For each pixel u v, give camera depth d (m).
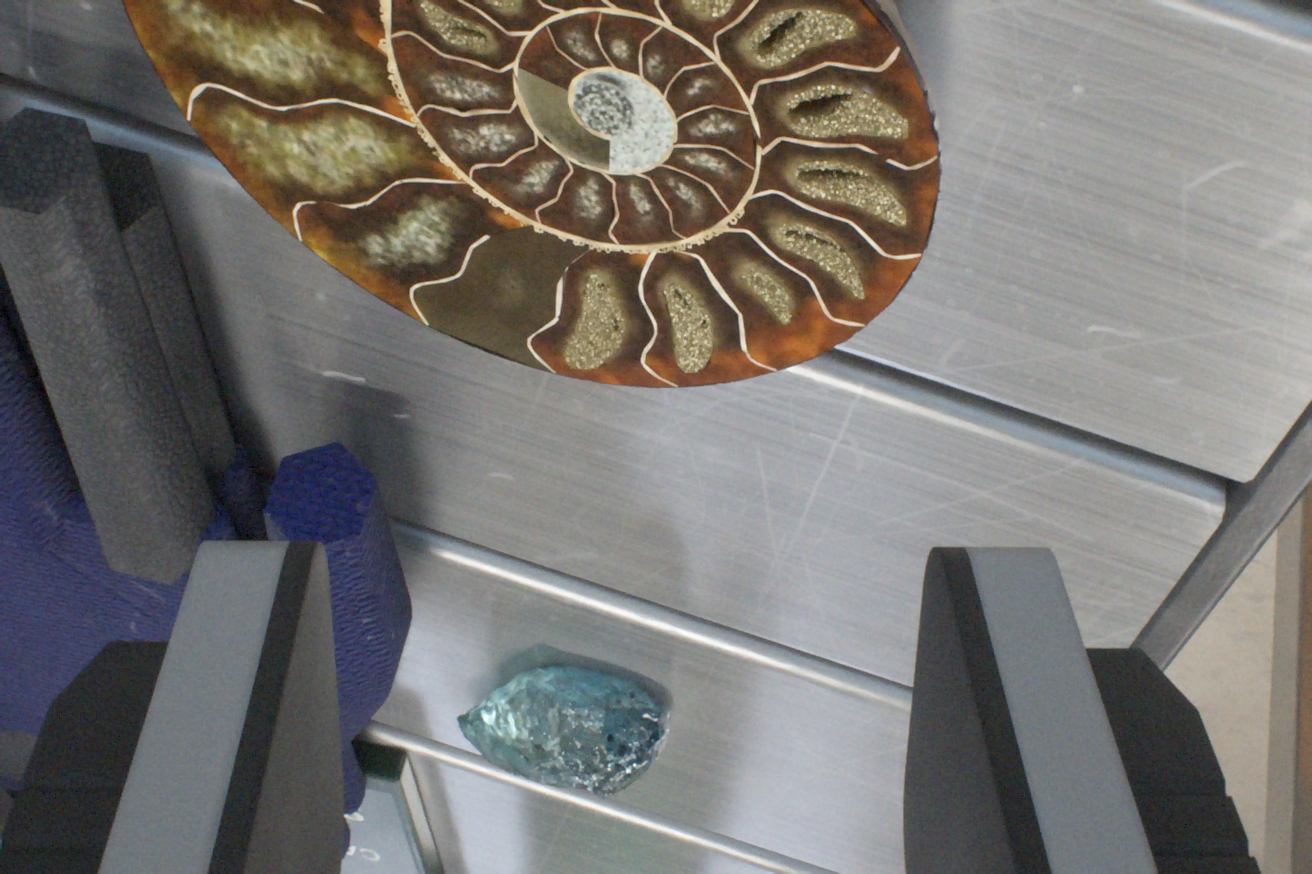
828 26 0.176
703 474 0.262
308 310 0.255
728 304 0.210
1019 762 0.092
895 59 0.176
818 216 0.195
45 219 0.212
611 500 0.272
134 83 0.228
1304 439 0.224
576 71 0.188
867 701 0.299
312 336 0.260
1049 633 0.100
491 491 0.279
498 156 0.200
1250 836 1.806
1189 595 0.254
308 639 0.103
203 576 0.103
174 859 0.086
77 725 0.099
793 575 0.276
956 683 0.101
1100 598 0.261
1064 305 0.218
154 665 0.103
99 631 0.296
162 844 0.086
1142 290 0.213
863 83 0.180
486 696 0.330
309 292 0.252
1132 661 0.105
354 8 0.189
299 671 0.100
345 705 0.284
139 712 0.100
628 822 0.356
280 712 0.095
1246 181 0.196
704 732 0.320
